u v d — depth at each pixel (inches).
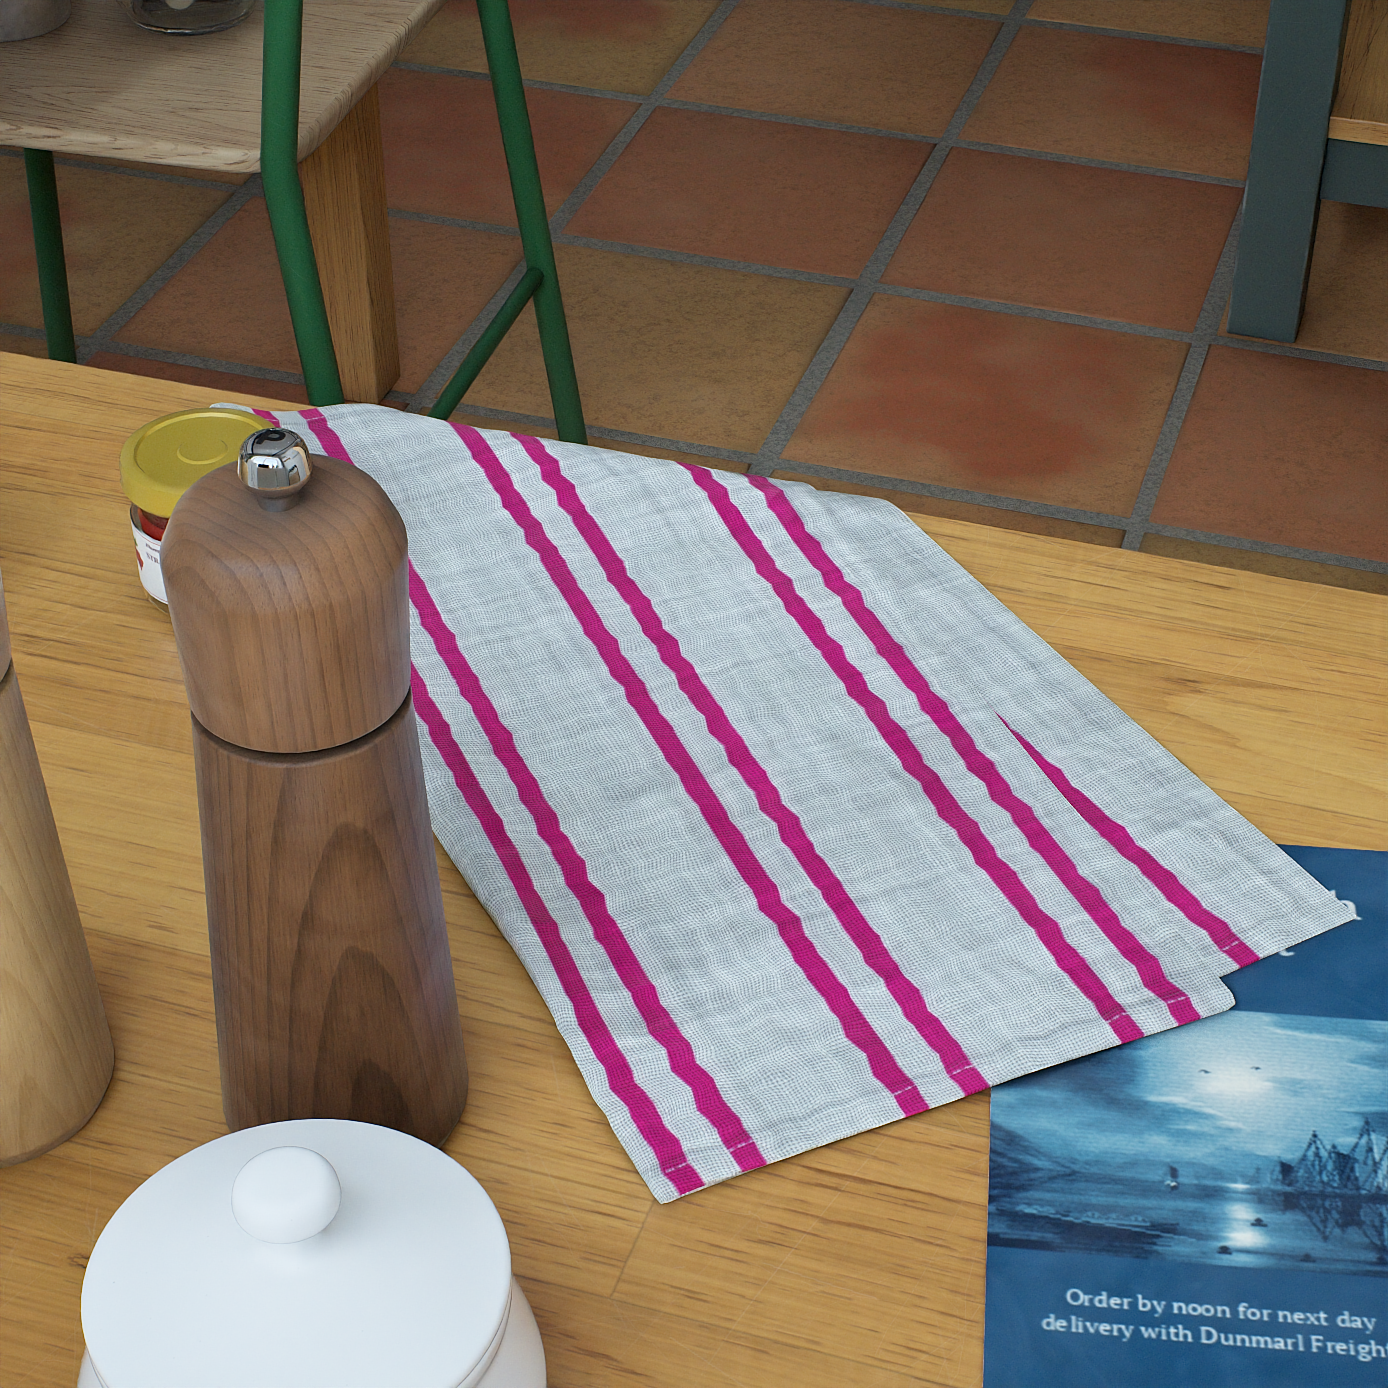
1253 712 29.08
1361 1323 22.51
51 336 86.97
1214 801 27.82
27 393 34.28
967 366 91.54
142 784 28.13
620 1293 22.80
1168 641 30.09
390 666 20.94
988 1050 24.89
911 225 99.52
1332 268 96.88
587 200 101.07
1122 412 89.20
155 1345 18.85
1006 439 87.90
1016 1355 22.24
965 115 106.90
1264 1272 22.94
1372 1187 23.69
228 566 19.98
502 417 89.12
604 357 91.98
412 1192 19.88
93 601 30.71
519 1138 24.20
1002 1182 23.73
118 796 27.98
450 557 31.23
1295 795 27.98
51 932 23.01
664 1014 25.31
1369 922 26.41
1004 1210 23.48
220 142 64.90
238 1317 18.87
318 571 20.01
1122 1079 24.73
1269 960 25.98
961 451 87.33
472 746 28.30
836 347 92.68
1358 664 29.75
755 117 106.77
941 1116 24.41
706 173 102.78
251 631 20.12
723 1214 23.49
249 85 67.40
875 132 105.72
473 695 29.10
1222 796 27.96
